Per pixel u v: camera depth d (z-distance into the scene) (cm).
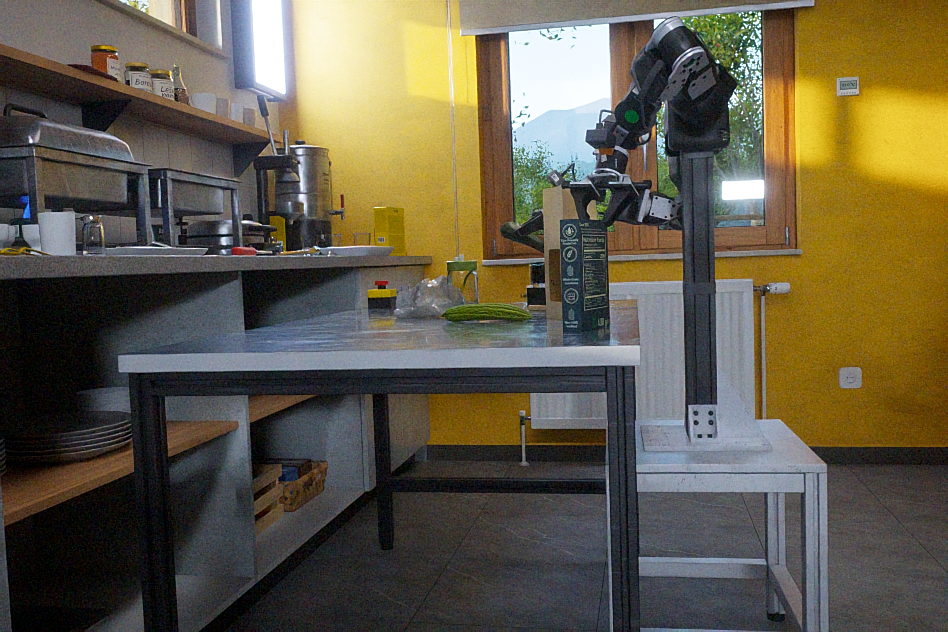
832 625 199.2
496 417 374.3
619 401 123.3
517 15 354.6
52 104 234.7
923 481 318.3
